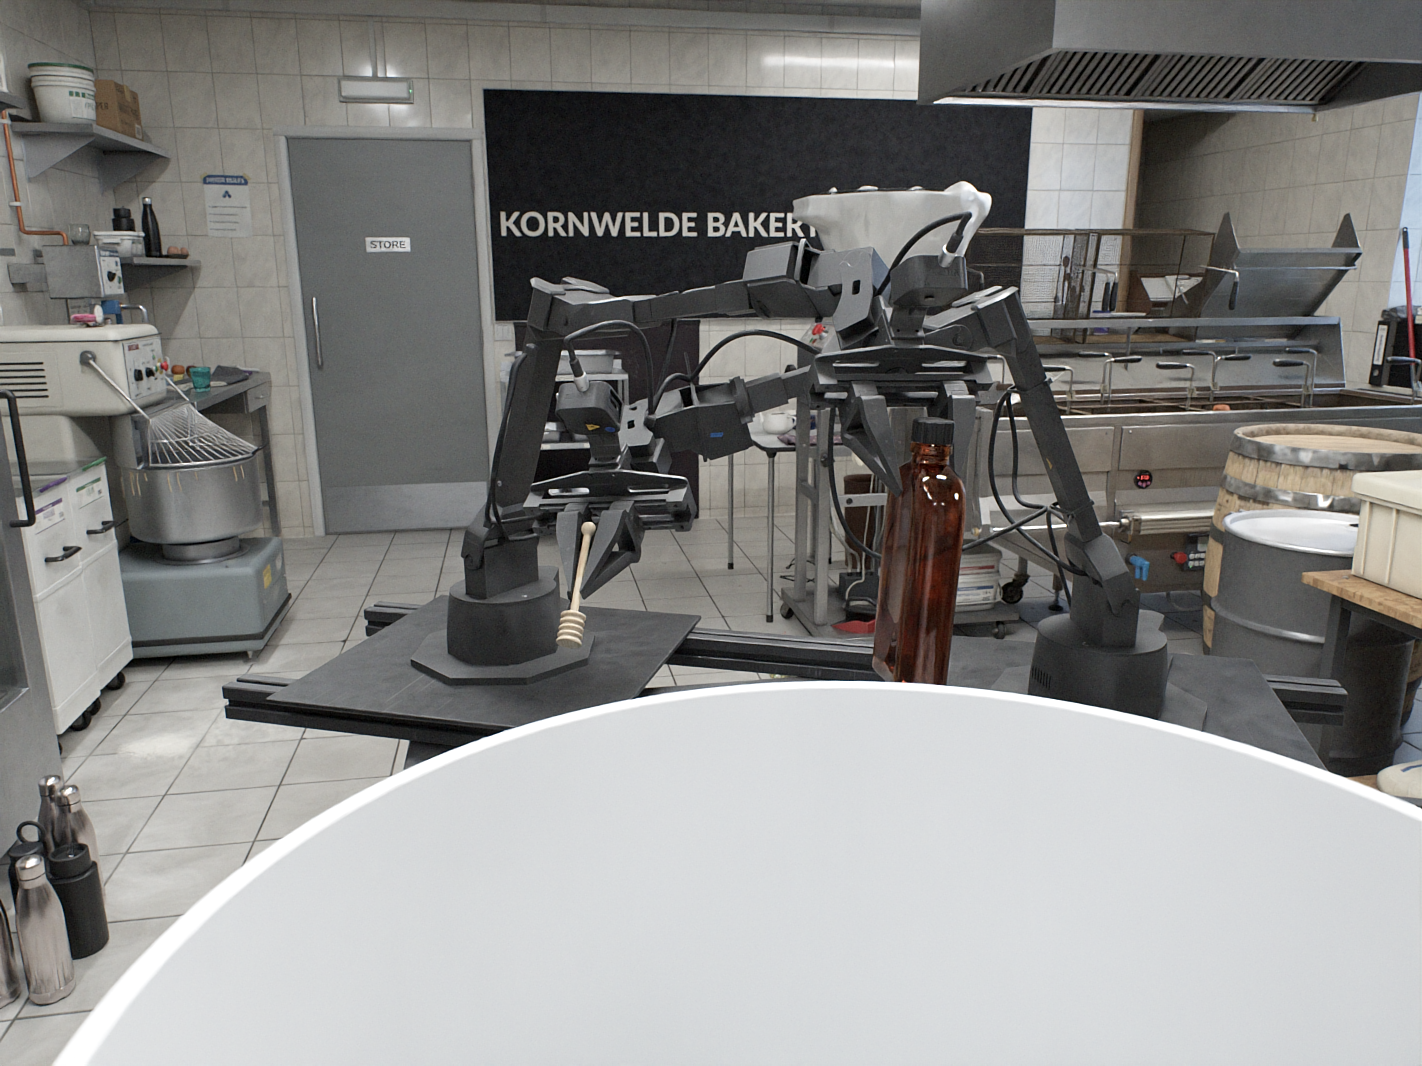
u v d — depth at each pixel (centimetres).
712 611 437.6
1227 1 329.0
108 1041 18.1
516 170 537.6
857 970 35.0
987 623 420.9
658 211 555.1
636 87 540.3
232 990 22.1
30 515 238.9
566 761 30.7
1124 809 30.9
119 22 492.5
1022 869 32.8
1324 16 335.8
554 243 549.6
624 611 138.4
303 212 526.7
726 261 567.9
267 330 536.9
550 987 31.7
